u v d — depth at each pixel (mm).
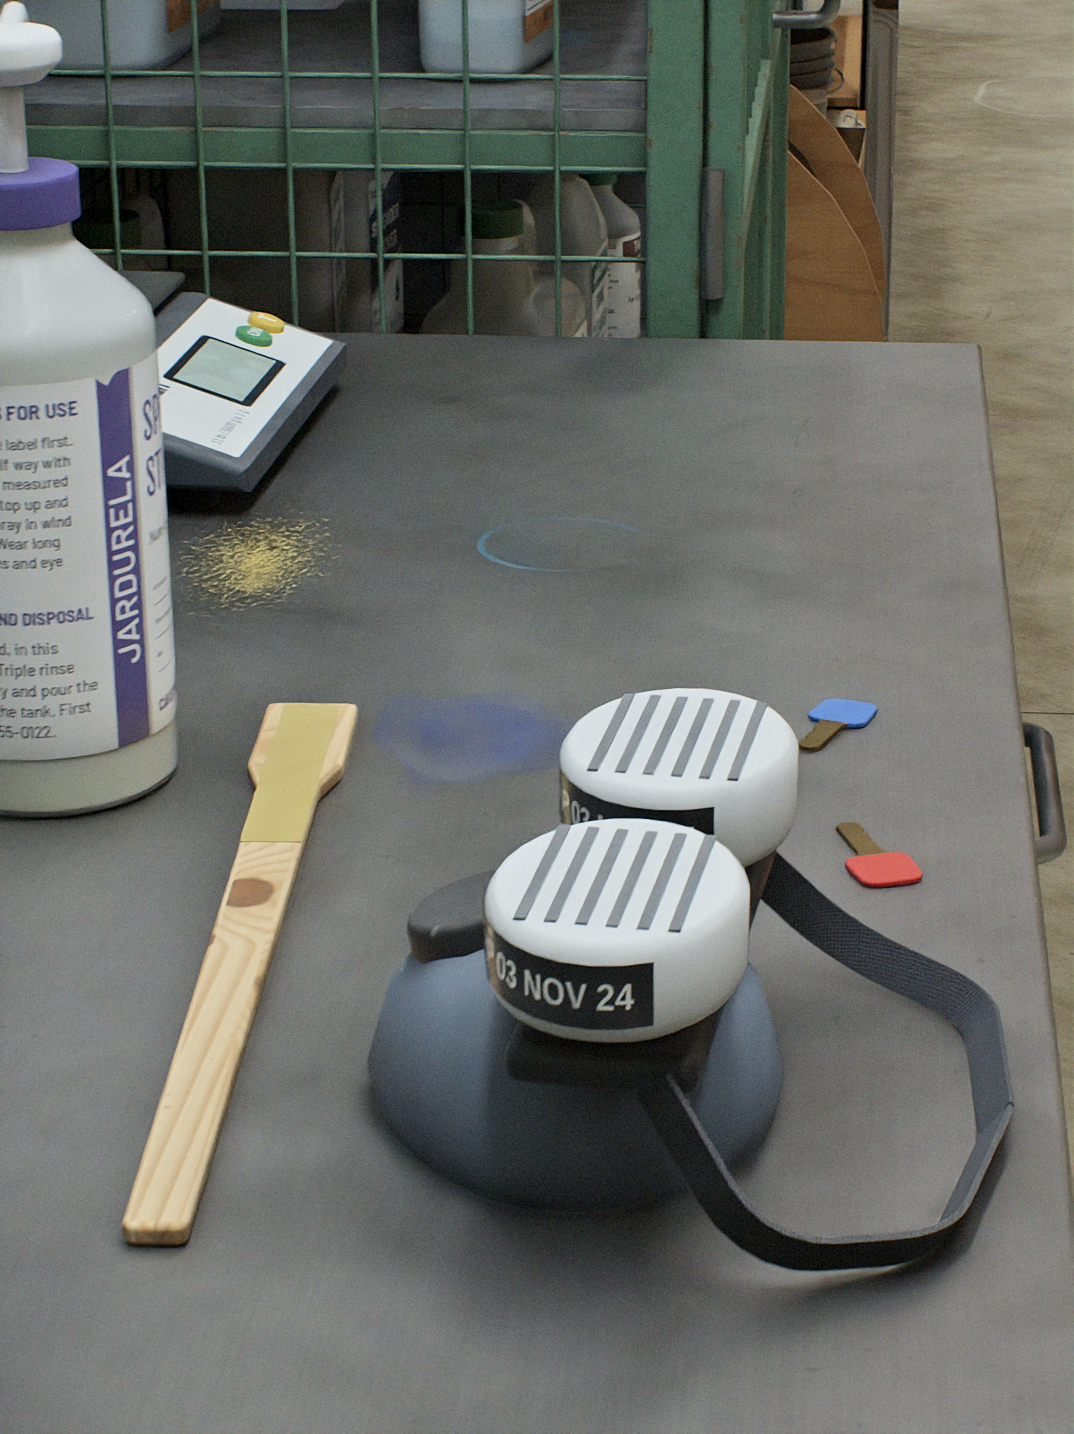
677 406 1588
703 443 1529
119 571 1094
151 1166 877
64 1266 843
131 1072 943
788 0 2666
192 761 1165
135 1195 863
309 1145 901
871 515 1424
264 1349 805
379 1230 858
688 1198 872
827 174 3731
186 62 1872
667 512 1431
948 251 5695
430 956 896
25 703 1097
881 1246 827
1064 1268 837
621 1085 829
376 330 2626
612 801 897
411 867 1077
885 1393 784
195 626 1298
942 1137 902
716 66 1687
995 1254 844
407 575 1354
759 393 1608
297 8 2043
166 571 1123
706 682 1234
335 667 1253
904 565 1360
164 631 1124
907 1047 953
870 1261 832
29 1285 834
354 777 1150
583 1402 782
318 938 1026
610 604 1318
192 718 1204
